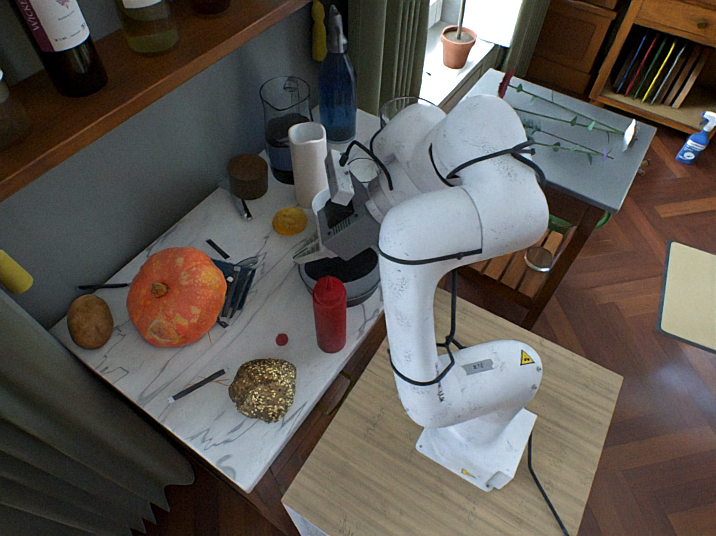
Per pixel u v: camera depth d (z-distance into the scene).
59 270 0.898
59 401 0.873
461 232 0.450
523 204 0.463
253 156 1.094
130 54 0.730
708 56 2.479
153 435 1.195
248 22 0.791
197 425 0.800
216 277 0.847
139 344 0.885
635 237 2.107
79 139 0.625
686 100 2.513
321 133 0.985
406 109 0.601
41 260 0.856
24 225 0.798
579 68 2.650
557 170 1.296
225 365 0.863
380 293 0.959
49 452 0.937
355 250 0.769
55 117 0.638
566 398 0.818
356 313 0.931
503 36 2.397
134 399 0.824
